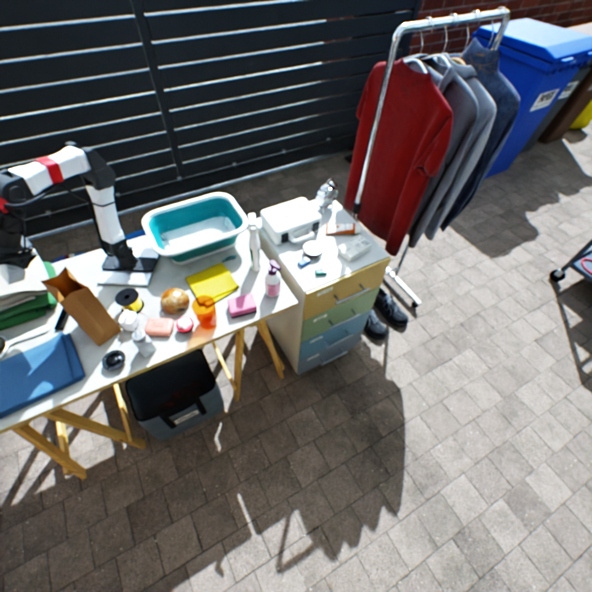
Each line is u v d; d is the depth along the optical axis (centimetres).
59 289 99.8
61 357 104.2
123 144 231.0
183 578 135.0
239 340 132.8
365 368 193.4
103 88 202.9
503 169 320.2
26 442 163.4
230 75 232.6
